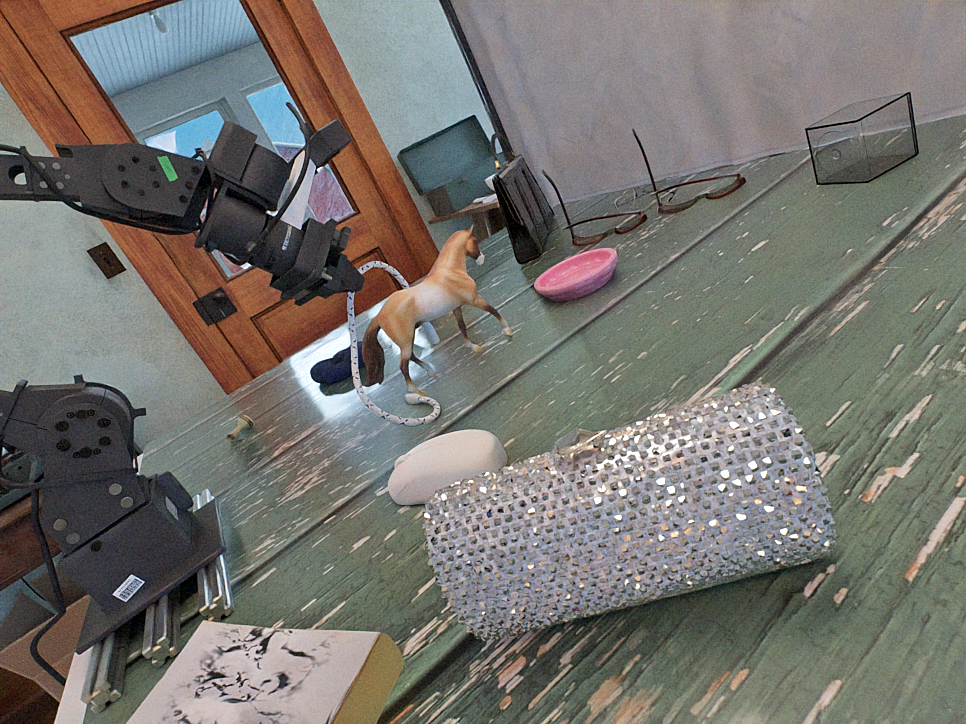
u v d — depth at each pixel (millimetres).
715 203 839
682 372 462
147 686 412
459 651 311
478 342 766
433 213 2465
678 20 938
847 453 310
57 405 461
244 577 490
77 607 1513
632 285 692
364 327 1196
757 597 259
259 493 644
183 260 2018
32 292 1817
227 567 521
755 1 821
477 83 1405
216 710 315
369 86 2254
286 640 341
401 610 362
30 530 1361
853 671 214
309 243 557
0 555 1338
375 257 2376
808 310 458
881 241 504
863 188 632
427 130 2399
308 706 286
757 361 427
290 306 2232
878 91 763
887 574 241
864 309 423
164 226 547
